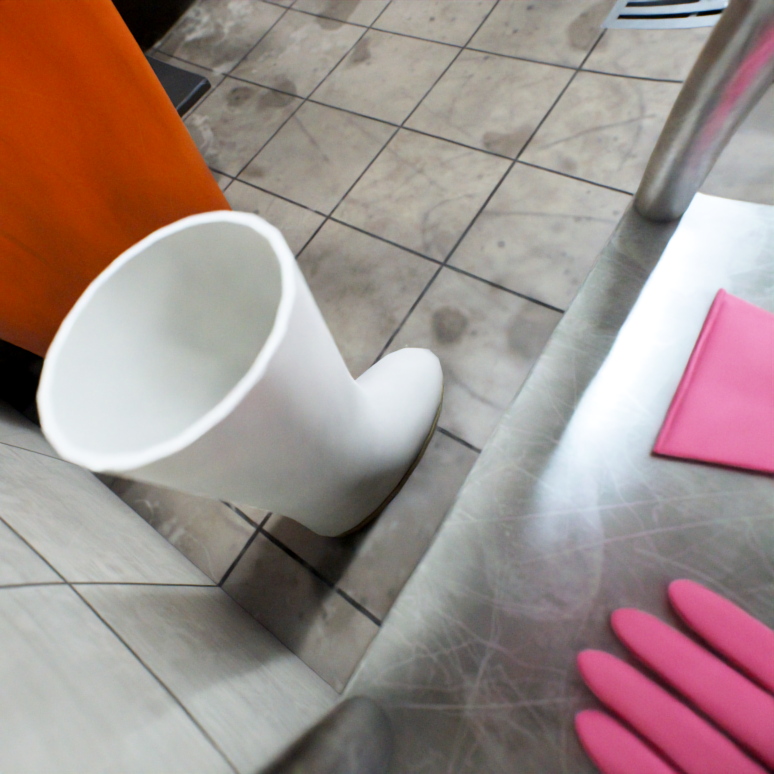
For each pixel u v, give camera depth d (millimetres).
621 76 687
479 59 764
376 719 236
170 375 276
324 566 485
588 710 238
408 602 273
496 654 254
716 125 277
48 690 233
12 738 210
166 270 241
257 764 271
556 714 239
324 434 268
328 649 453
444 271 607
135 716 247
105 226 516
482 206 639
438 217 646
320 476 298
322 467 292
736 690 228
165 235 227
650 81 671
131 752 228
